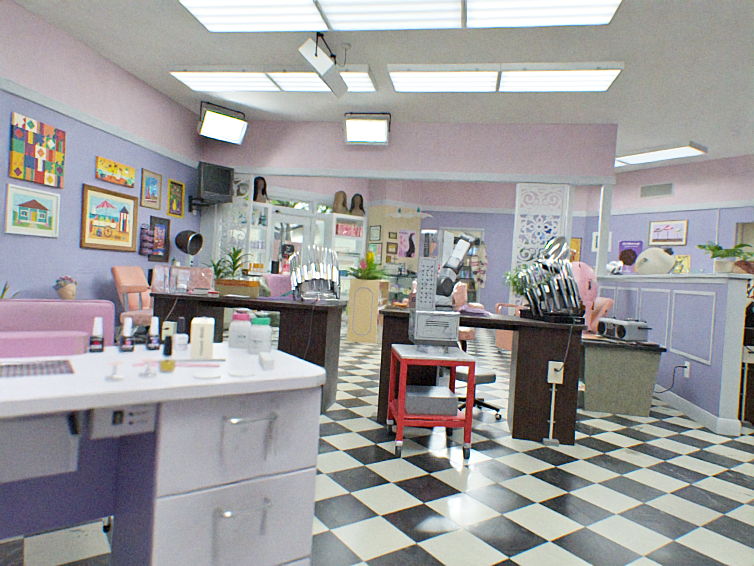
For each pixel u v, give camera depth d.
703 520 2.223
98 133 5.848
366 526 1.962
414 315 2.811
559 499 2.326
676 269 9.036
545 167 7.245
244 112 7.607
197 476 0.976
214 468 0.994
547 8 4.082
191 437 0.965
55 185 5.257
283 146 7.906
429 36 4.835
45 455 0.943
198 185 7.461
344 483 2.342
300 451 1.102
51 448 0.947
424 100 6.584
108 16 4.888
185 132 7.576
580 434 3.360
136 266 6.654
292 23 4.589
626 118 6.825
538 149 7.259
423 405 2.782
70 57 5.398
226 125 7.396
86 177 5.708
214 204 8.113
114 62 6.020
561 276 3.198
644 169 9.590
